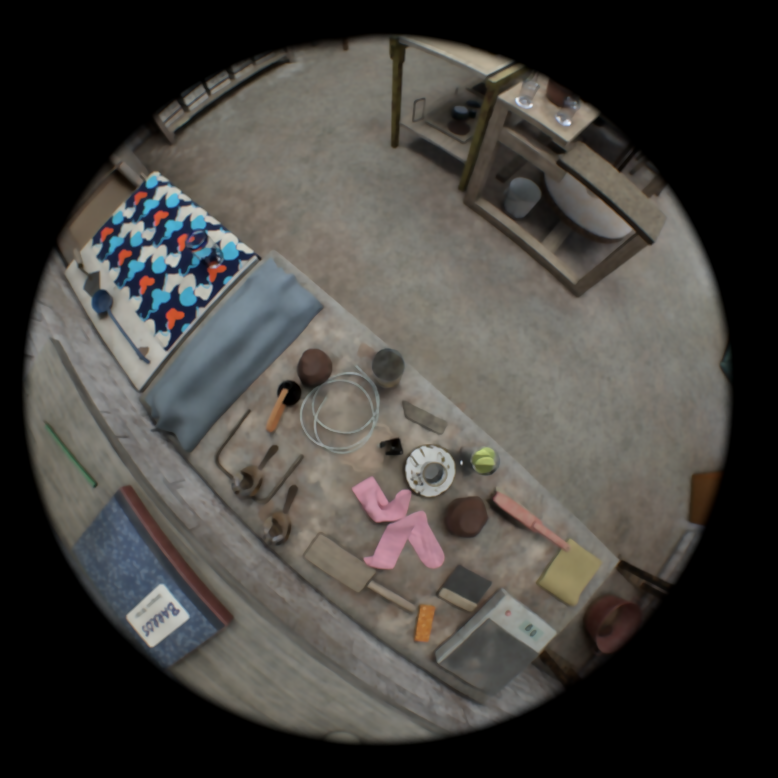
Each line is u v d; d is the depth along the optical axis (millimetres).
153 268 967
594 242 1771
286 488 839
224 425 863
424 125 1652
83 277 976
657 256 1763
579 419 1623
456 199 1810
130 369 921
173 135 1878
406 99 1953
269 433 859
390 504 815
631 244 1155
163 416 763
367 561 800
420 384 872
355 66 2031
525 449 1607
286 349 889
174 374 771
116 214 1011
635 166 1802
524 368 1664
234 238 974
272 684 300
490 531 816
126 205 1015
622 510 1547
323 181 1840
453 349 1682
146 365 921
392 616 787
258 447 854
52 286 830
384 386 853
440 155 1863
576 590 774
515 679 1074
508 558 804
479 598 779
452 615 784
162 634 289
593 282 1526
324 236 1782
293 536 821
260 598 605
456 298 1720
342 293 1731
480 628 708
